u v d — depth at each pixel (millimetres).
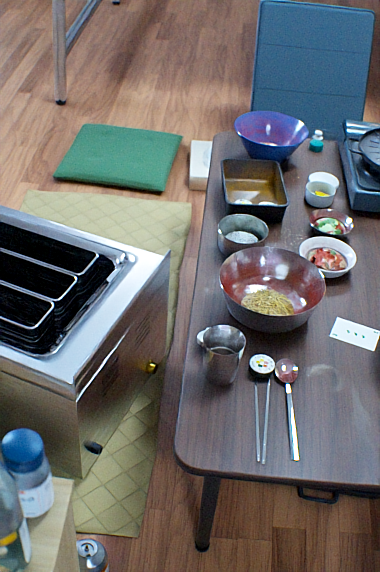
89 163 2310
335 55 2324
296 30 2293
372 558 1332
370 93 2995
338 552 1342
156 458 1501
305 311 1272
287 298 1389
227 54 3217
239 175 1739
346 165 1753
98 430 1430
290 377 1249
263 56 2331
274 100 2392
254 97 2393
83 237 1573
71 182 2306
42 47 3182
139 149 2392
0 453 1479
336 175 1795
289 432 1153
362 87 2367
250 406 1198
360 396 1227
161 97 2823
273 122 1870
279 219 1602
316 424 1174
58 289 1492
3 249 1501
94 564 1133
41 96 2783
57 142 2503
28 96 2779
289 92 2380
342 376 1262
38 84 2869
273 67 2346
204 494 1231
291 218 1633
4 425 1435
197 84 2939
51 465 1449
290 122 1852
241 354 1193
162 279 1524
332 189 1687
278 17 2277
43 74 2948
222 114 2737
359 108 2397
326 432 1162
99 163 2311
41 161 2398
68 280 1463
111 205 2210
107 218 2156
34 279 1506
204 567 1308
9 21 3443
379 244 1576
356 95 2378
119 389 1476
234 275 1405
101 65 3044
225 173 1733
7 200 2209
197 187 2302
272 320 1273
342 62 2333
